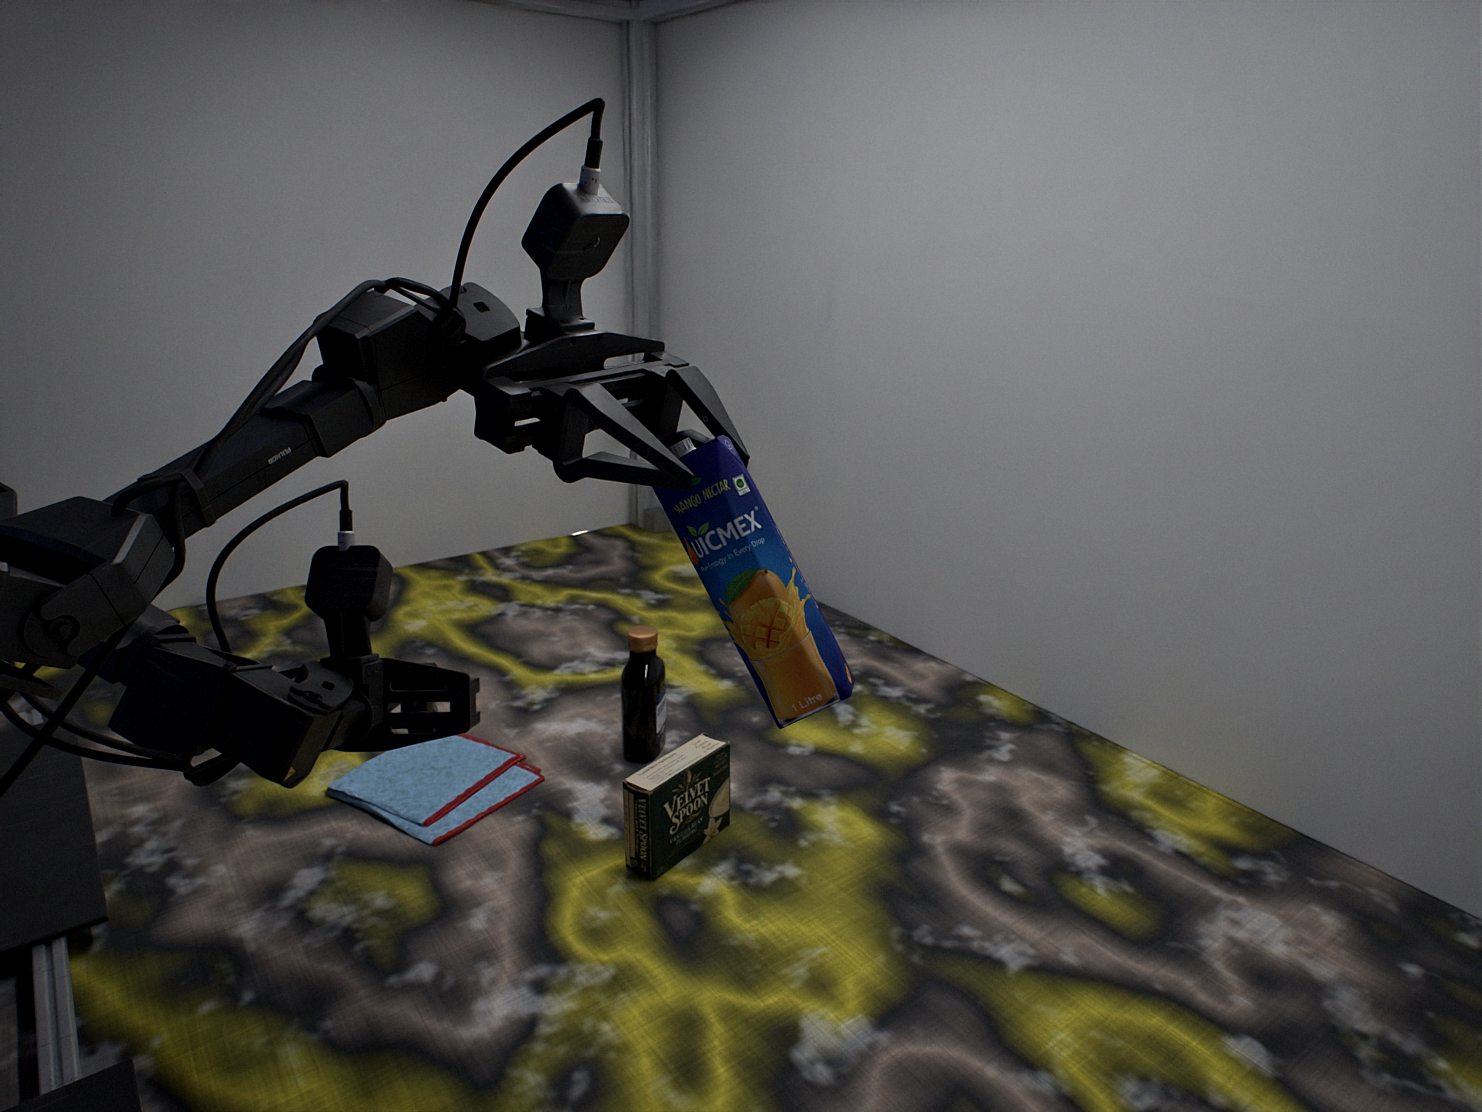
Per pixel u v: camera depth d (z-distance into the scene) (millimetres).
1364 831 861
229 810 912
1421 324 754
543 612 1376
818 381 1343
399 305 546
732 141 1396
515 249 1504
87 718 1070
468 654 1242
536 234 526
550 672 1198
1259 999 713
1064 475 1046
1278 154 814
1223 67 836
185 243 1245
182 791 941
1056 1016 694
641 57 1495
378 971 723
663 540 1689
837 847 875
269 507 1398
